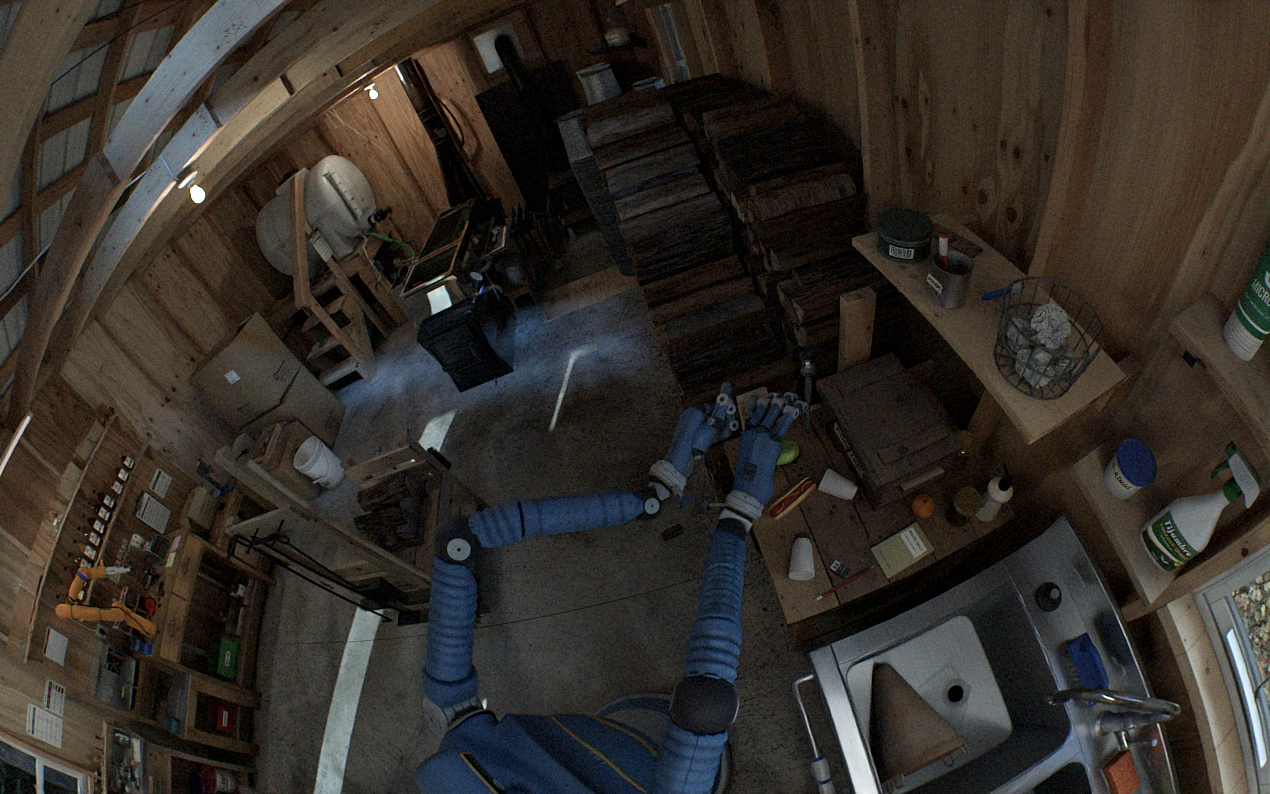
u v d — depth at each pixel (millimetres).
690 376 1363
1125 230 404
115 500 1479
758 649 1525
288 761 1430
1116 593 532
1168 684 311
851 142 1198
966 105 656
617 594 1845
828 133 1310
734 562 816
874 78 847
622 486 2216
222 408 2606
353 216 3445
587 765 719
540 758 666
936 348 1186
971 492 832
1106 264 473
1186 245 287
